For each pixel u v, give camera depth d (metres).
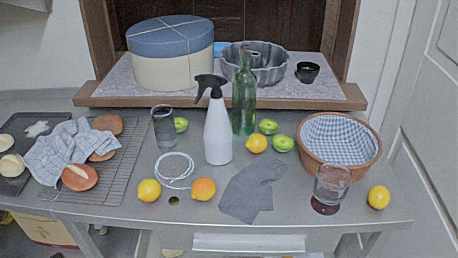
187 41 0.962
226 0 3.059
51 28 1.019
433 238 0.778
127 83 1.118
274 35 3.287
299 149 0.863
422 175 0.888
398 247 0.991
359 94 1.046
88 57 1.097
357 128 0.901
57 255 1.215
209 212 0.743
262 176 0.811
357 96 1.034
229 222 0.719
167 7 3.126
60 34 1.035
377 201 0.701
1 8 0.959
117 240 1.360
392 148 1.114
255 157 0.904
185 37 0.967
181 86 1.054
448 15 0.717
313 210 0.742
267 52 1.188
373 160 0.749
